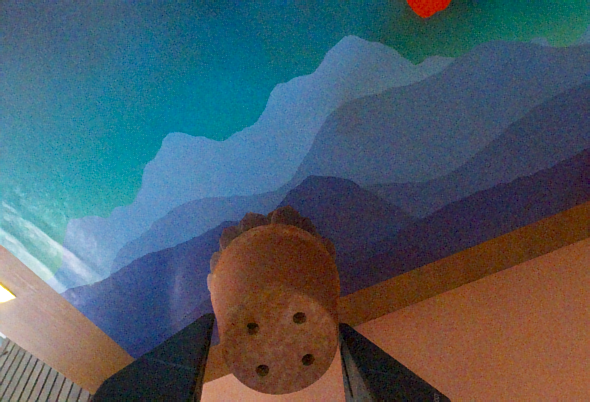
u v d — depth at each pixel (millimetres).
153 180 216
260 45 185
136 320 277
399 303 322
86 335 278
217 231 244
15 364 662
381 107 215
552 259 422
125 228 231
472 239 291
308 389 404
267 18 179
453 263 305
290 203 242
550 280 404
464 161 247
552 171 266
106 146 200
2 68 171
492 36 203
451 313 415
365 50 195
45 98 181
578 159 264
